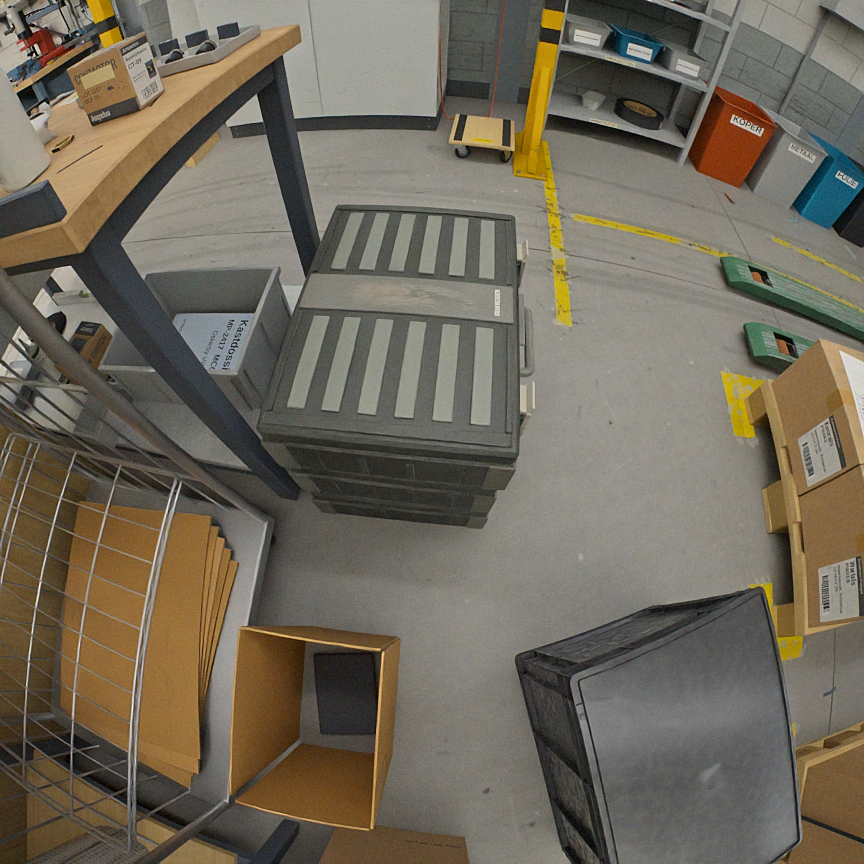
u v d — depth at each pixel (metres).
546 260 1.451
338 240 0.780
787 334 1.265
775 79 1.427
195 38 0.415
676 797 0.413
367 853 0.554
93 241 0.292
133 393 0.877
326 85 1.634
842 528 0.718
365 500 0.899
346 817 0.451
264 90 0.556
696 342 1.318
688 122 1.955
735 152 1.696
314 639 0.559
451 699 0.850
